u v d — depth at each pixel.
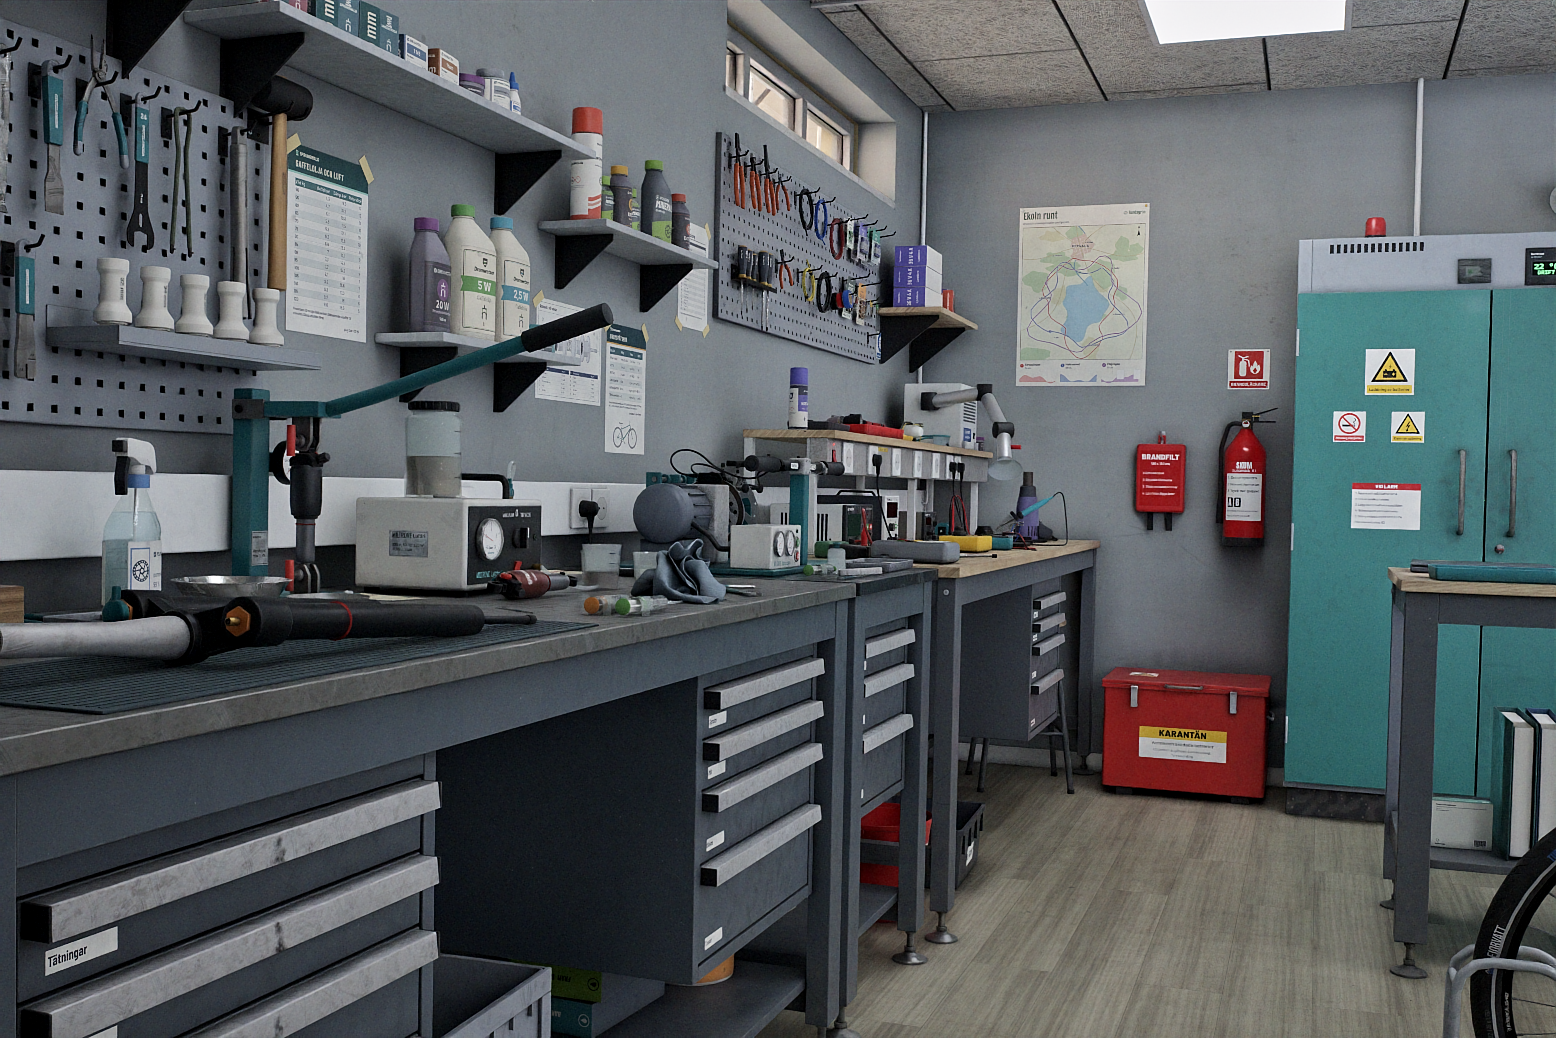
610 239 3.112
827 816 2.746
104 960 1.132
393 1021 1.497
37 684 1.213
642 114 3.526
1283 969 3.377
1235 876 4.203
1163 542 5.671
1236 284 5.563
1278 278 5.511
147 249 1.990
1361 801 4.963
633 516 3.079
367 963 1.419
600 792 2.272
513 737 2.323
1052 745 5.633
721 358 4.033
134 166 2.002
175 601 1.421
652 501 3.053
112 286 1.881
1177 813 5.028
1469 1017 3.078
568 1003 2.457
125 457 1.809
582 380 3.277
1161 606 5.678
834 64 4.879
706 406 3.944
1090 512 5.765
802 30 4.575
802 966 2.907
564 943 2.298
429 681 1.459
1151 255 5.669
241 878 1.277
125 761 1.104
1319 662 4.934
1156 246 5.662
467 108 2.563
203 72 2.145
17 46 1.749
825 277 4.669
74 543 1.877
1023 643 4.662
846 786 2.857
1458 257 4.806
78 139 1.860
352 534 2.422
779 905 2.588
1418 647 3.326
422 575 2.270
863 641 2.901
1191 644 5.642
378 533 2.297
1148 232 5.670
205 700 1.168
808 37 4.629
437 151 2.719
